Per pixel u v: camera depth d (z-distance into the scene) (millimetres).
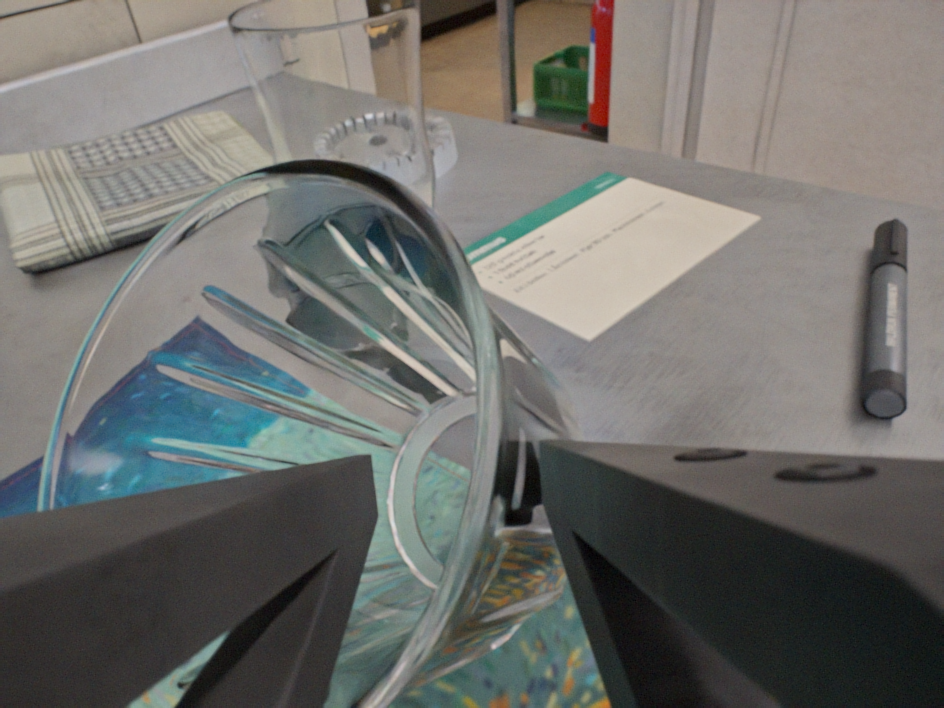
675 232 376
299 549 69
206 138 518
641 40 1699
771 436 255
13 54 532
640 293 333
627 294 334
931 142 1341
